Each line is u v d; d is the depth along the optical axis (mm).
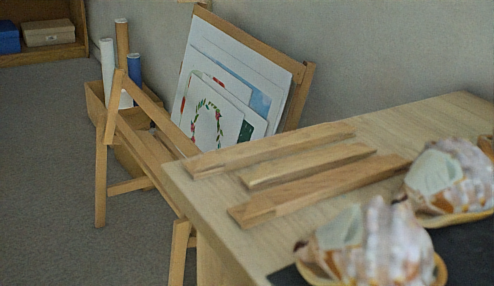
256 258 630
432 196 680
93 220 2119
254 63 1554
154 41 2662
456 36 1115
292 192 721
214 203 722
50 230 2051
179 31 2365
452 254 648
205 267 847
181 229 1385
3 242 1978
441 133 941
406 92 1271
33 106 2979
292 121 1451
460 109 1036
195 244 1464
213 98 1716
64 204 2201
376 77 1348
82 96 3127
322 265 586
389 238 536
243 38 1612
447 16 1124
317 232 599
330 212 718
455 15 1107
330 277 593
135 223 2116
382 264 531
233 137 1616
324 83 1539
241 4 1849
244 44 1608
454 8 1105
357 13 1358
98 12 3427
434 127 961
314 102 1601
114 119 1885
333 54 1476
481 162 679
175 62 2482
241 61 1610
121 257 1939
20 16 3644
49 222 2094
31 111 2924
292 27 1616
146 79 2892
